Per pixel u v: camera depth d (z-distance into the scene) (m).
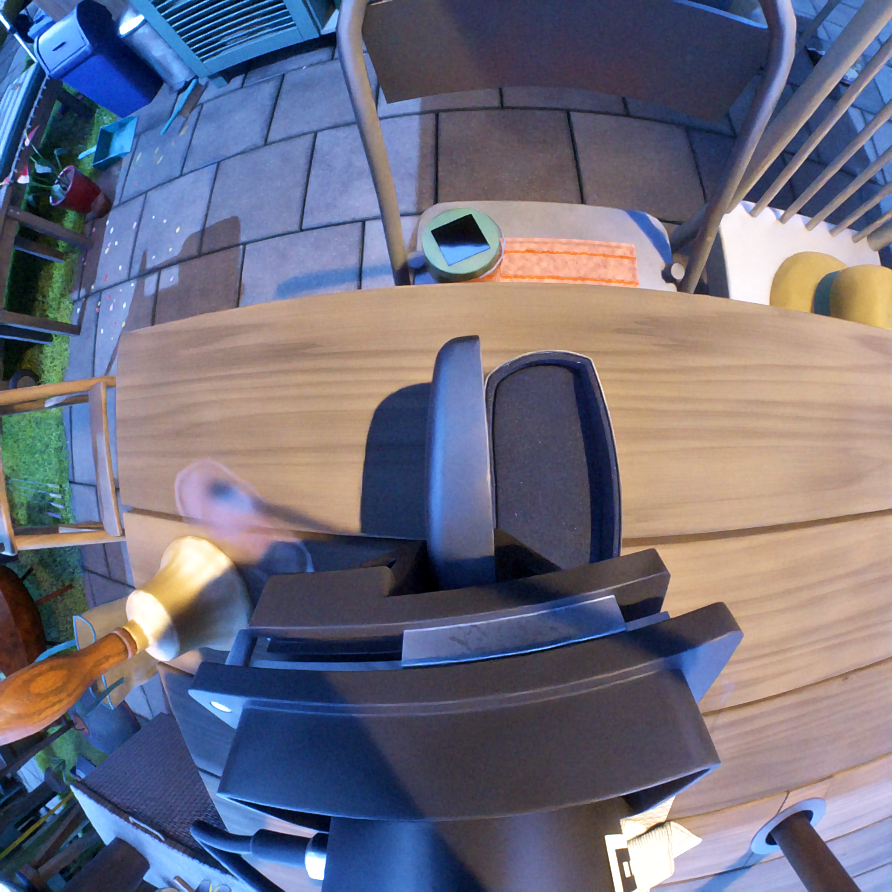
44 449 1.136
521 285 0.174
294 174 0.943
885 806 0.147
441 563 0.102
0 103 0.731
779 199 0.779
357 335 0.184
